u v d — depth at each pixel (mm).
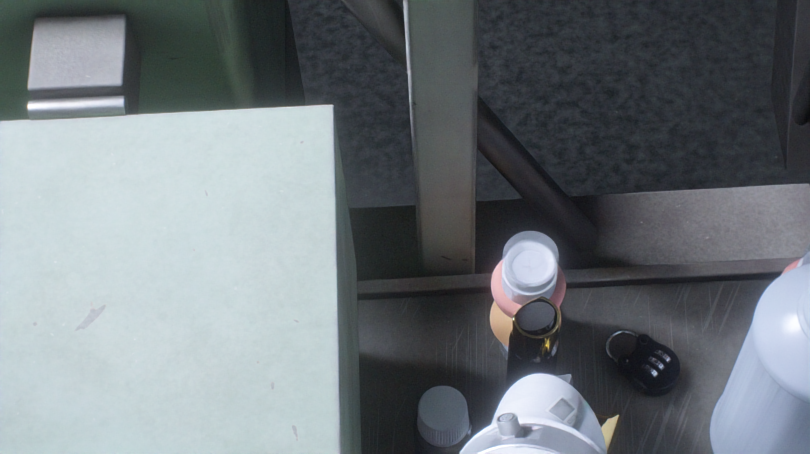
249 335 691
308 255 712
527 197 966
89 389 680
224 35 804
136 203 730
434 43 780
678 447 958
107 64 760
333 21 2428
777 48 2267
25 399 679
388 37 832
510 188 2256
